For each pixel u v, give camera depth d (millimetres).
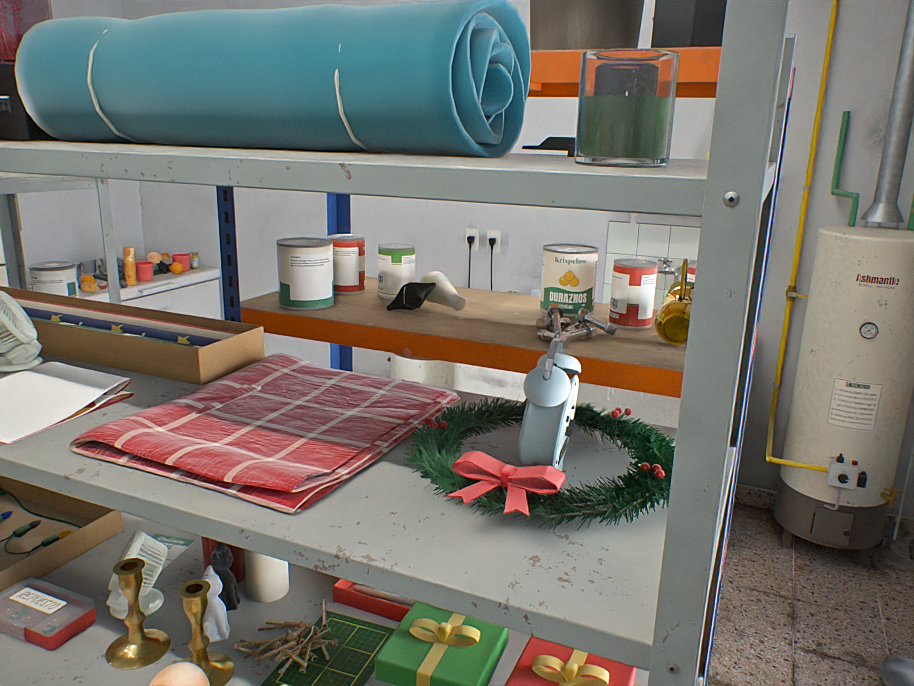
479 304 1394
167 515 775
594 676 909
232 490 789
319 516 756
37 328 1255
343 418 986
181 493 796
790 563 3043
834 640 2578
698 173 531
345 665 1055
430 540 716
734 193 469
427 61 694
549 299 1325
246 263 4429
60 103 905
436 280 1354
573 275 1296
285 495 769
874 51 2891
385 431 943
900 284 2657
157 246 4690
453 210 3791
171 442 865
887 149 2713
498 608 629
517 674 909
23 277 2114
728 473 877
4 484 1516
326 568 700
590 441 959
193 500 782
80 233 4295
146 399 1067
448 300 1335
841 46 2932
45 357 1247
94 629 1121
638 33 1127
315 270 1298
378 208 3968
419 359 3613
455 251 3843
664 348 1132
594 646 599
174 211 4562
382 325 1225
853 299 2728
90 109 898
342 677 1032
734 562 3040
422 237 3902
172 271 4227
